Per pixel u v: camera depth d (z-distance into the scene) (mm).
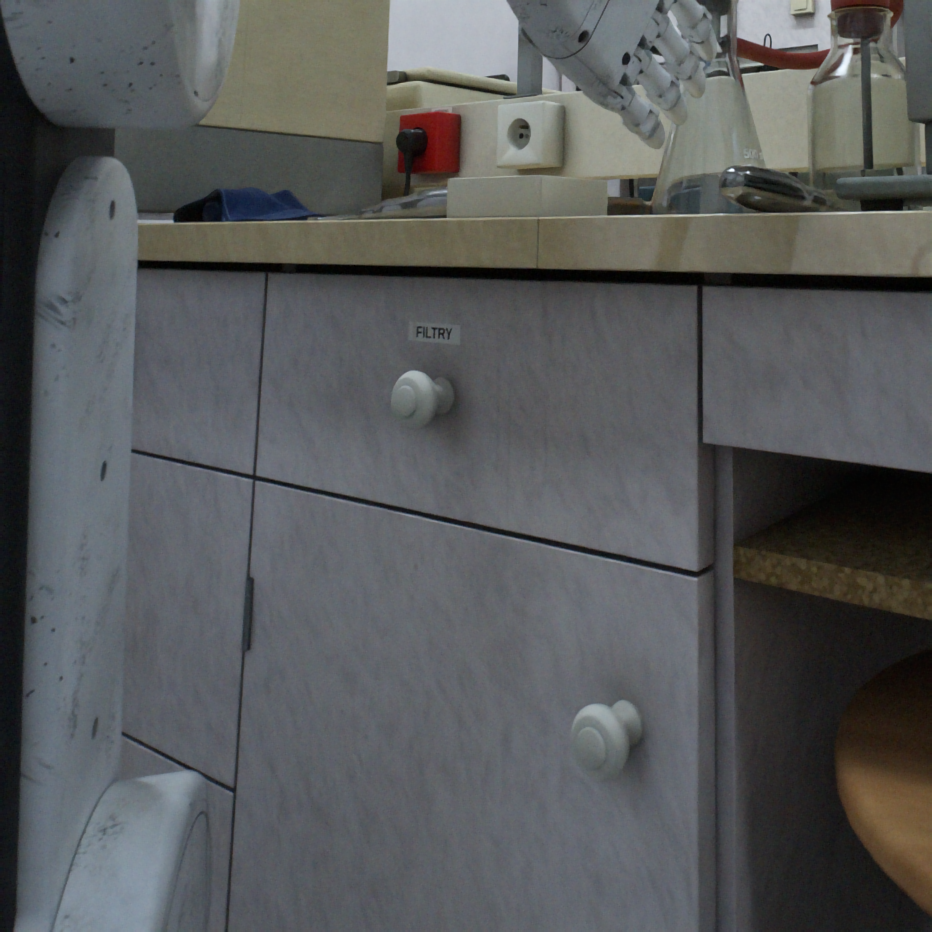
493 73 3677
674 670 510
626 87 468
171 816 377
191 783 402
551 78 3958
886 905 647
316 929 627
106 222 364
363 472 655
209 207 1023
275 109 1204
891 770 468
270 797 666
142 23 303
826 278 646
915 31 532
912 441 457
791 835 549
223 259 738
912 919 680
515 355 596
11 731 327
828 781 592
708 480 526
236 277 759
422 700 602
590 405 560
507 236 584
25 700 332
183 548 753
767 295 508
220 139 1140
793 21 3391
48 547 332
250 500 717
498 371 601
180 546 756
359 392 667
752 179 573
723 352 518
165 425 786
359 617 641
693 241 513
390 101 1572
